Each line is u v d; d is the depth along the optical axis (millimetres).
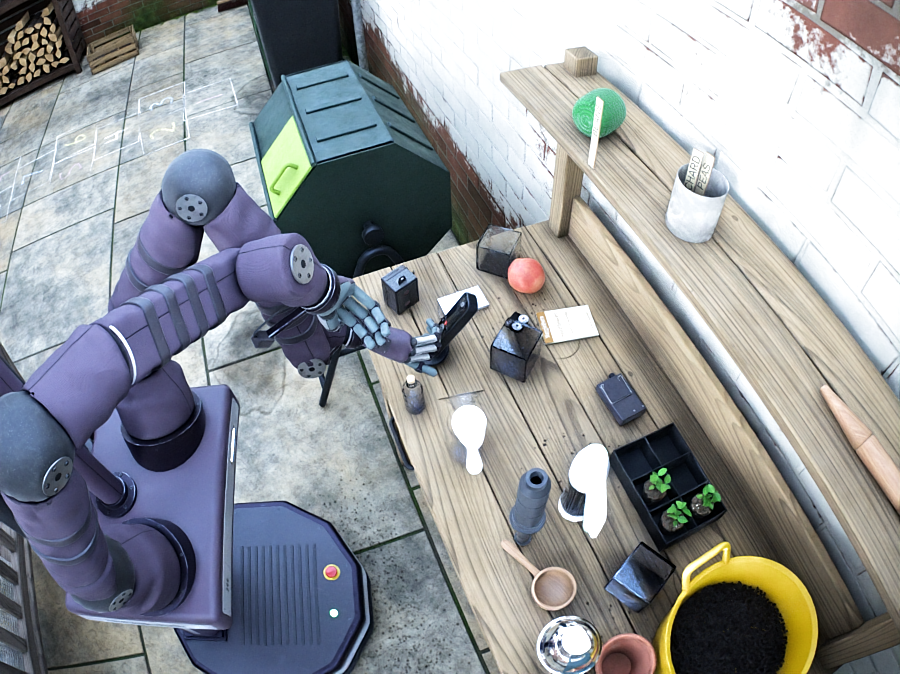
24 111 3957
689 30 853
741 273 766
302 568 1558
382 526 1893
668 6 872
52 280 2648
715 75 838
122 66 4176
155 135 3400
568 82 1076
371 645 1644
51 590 1678
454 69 1993
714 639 779
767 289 747
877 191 613
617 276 1264
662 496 980
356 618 1470
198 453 971
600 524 816
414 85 2556
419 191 1666
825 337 694
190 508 907
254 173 3060
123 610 710
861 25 530
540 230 1452
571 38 1211
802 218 768
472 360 1225
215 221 713
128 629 1626
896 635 594
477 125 1970
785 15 645
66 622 1609
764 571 796
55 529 457
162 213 694
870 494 555
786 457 953
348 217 1637
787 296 739
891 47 500
